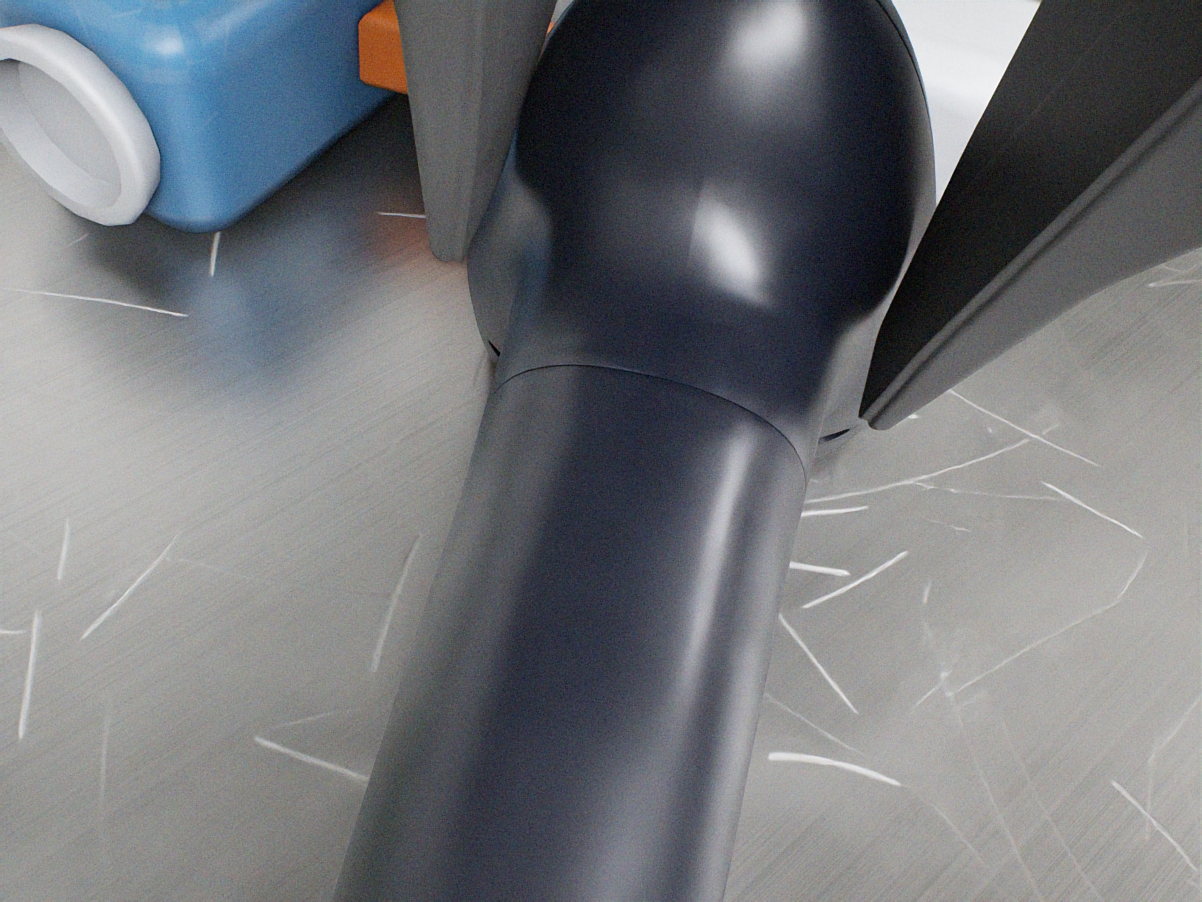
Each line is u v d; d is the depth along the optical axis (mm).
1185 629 165
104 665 145
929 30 189
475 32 84
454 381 178
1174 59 74
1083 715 155
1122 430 187
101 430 166
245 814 136
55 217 189
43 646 146
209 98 166
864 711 152
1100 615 165
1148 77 77
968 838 144
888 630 160
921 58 187
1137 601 167
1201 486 181
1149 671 161
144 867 131
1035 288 88
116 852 132
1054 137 89
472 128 93
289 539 158
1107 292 206
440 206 101
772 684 153
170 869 131
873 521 171
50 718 140
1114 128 79
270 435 168
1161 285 208
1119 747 153
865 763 148
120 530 156
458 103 90
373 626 152
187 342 177
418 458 169
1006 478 178
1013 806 147
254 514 160
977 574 167
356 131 210
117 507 158
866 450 179
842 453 178
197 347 176
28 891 128
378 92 203
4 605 148
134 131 164
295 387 174
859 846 142
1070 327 200
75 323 177
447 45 85
